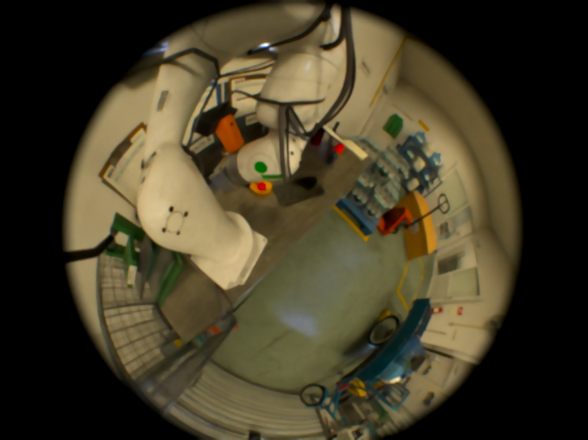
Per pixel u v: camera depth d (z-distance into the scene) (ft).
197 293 0.738
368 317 3.295
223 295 0.794
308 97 0.211
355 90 1.092
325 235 4.131
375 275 3.907
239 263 0.678
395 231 4.259
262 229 1.016
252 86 0.515
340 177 1.329
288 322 3.077
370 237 4.377
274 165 0.494
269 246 0.981
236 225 0.729
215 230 0.377
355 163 1.499
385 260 4.167
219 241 0.432
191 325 0.559
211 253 0.429
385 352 0.985
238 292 0.828
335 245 4.069
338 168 1.381
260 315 3.045
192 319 0.602
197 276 0.794
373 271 3.949
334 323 3.180
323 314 3.279
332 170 1.348
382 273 3.967
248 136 1.421
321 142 1.548
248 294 3.222
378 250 4.257
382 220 4.422
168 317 0.436
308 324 3.113
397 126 3.284
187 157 0.182
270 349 2.561
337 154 1.334
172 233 0.174
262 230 1.013
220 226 0.414
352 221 4.463
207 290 0.775
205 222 0.300
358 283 3.741
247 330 2.760
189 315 0.609
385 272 3.997
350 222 4.432
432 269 4.717
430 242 3.005
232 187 0.693
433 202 4.379
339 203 4.274
